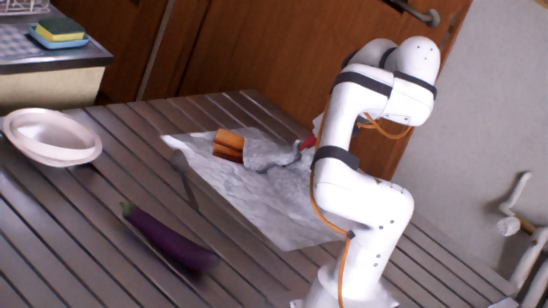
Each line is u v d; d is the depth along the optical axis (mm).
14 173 1944
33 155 1963
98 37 4118
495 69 2857
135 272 1811
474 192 2948
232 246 1995
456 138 2968
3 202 1849
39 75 2250
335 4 3044
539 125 2787
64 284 1710
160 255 1884
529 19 2769
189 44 3506
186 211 2046
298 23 3149
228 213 2103
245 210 2128
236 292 1867
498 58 2847
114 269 1797
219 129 2353
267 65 3252
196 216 2043
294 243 2083
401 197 1751
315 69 3121
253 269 1951
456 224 3000
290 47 3180
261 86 3278
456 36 2815
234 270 1936
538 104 2782
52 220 1857
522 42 2791
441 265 2212
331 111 1793
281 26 3197
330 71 3082
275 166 2251
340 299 1757
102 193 1995
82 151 2015
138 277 1802
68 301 1675
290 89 3197
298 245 2082
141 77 3802
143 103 2385
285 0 3168
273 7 3211
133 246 1878
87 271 1764
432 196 3044
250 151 2292
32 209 1864
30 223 1824
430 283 2131
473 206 2955
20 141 1981
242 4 3300
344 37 3028
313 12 3104
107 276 1772
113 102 4097
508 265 2899
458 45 2927
